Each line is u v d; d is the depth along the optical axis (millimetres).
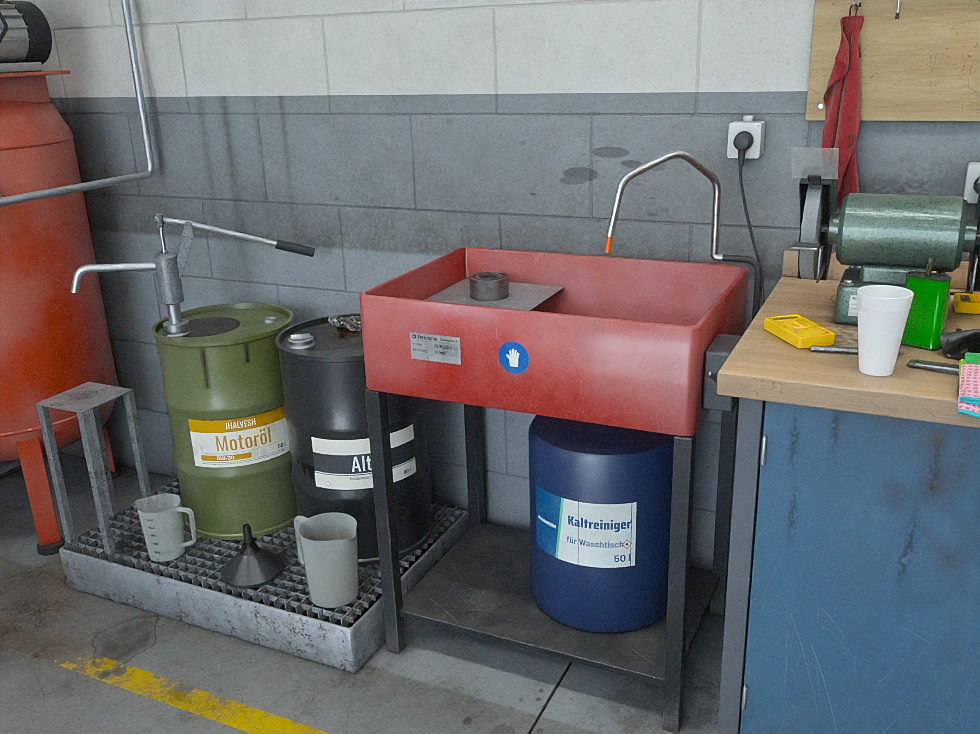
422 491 2451
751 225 2098
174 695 2143
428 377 1946
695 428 1739
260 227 2712
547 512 2080
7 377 2587
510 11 2178
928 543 1476
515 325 1814
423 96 2347
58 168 2596
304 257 2678
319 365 2213
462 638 2313
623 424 1782
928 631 1523
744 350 1592
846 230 1669
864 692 1610
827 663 1623
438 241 2467
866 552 1525
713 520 2384
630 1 2053
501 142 2296
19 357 2588
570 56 2151
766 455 1546
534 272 2311
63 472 3313
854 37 1829
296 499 2465
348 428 2256
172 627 2397
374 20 2337
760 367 1508
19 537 2874
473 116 2306
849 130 1882
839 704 1639
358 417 2256
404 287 2121
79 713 2095
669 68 2064
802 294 1918
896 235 1635
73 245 2673
